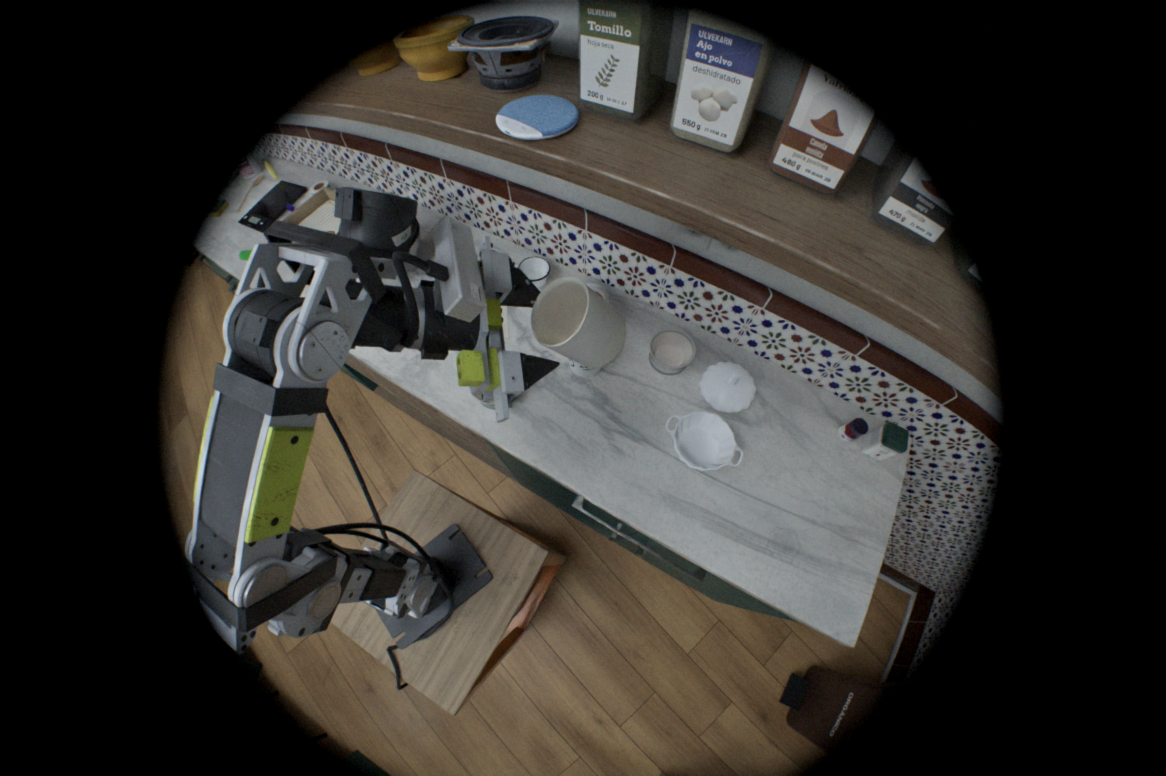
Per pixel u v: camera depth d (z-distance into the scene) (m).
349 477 1.623
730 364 0.773
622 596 1.440
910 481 0.861
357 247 0.233
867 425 0.695
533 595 1.308
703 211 0.350
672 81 0.456
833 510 0.685
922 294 0.314
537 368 0.392
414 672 0.597
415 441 1.688
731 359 0.812
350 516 1.557
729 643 1.366
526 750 1.227
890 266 0.326
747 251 0.360
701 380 0.774
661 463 0.724
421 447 1.677
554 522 1.550
